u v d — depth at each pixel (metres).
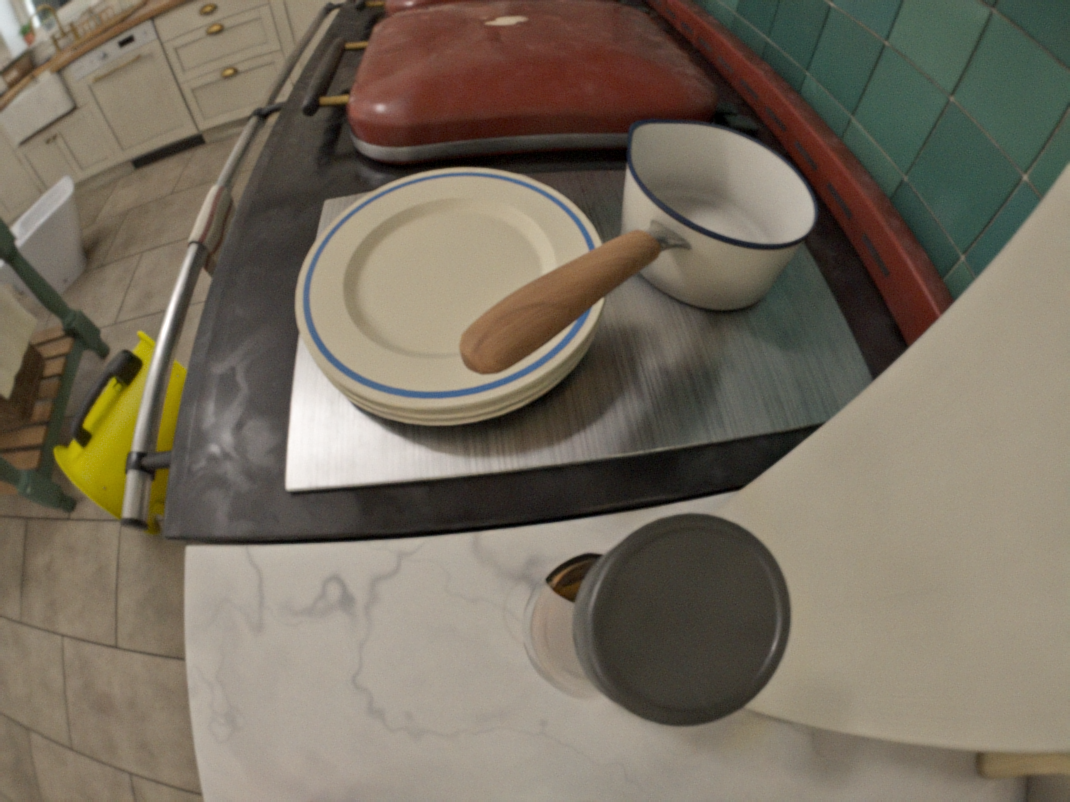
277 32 1.573
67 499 1.069
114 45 1.244
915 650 0.099
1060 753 0.102
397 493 0.281
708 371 0.317
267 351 0.325
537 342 0.212
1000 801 0.147
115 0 1.321
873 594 0.122
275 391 0.310
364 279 0.315
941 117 0.268
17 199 1.658
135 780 0.727
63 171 1.698
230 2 1.347
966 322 0.084
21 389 0.982
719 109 0.445
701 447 0.298
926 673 0.092
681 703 0.065
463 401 0.261
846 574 0.138
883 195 0.363
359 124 0.390
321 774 0.199
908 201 0.341
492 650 0.242
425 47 0.423
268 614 0.243
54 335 1.179
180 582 1.043
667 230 0.288
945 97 0.253
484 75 0.390
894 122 0.326
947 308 0.299
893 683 0.105
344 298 0.299
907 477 0.110
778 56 0.469
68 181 1.356
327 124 0.470
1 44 1.019
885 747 0.198
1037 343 0.062
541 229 0.328
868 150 0.376
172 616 0.995
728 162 0.359
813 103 0.438
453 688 0.231
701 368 0.318
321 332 0.282
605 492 0.284
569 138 0.416
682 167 0.374
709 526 0.078
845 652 0.134
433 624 0.248
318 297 0.296
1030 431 0.066
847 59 0.355
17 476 0.846
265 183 0.417
